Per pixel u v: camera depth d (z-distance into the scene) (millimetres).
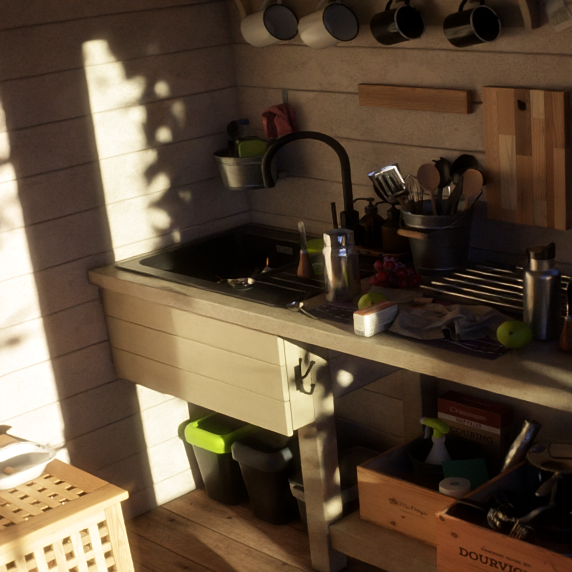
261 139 3184
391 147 2884
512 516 2448
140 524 3262
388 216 2832
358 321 2357
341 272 2548
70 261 2956
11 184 2775
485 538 2455
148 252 3122
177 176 3131
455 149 2746
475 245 2808
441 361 2214
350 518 2893
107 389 3130
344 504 3038
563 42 2427
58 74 2793
